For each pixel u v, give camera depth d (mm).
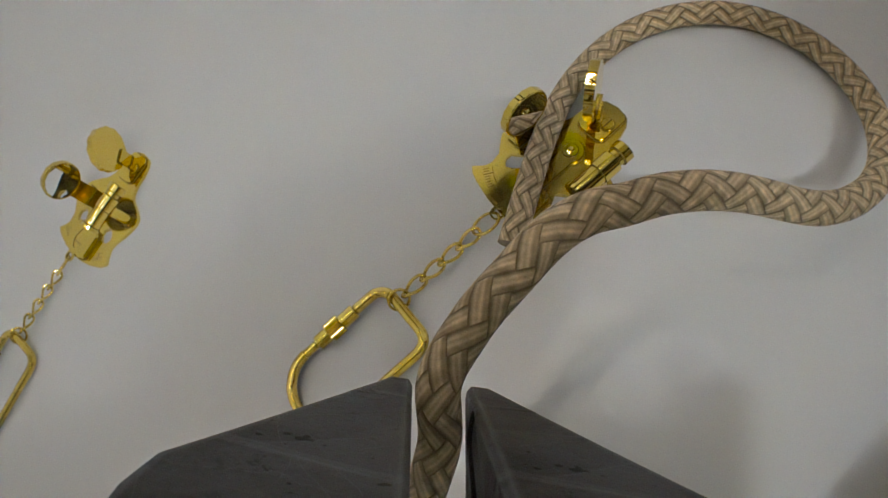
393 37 213
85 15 284
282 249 193
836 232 145
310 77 217
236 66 232
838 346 135
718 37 175
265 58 228
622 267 159
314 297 183
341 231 189
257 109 219
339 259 185
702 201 100
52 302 217
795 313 141
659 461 139
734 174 103
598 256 162
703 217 157
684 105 171
